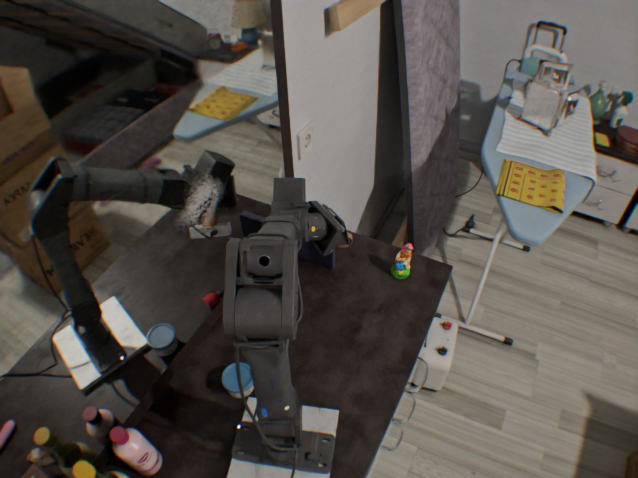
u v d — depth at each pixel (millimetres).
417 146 1624
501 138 1373
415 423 1583
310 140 1176
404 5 1277
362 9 1111
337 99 1274
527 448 1476
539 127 1431
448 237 2285
